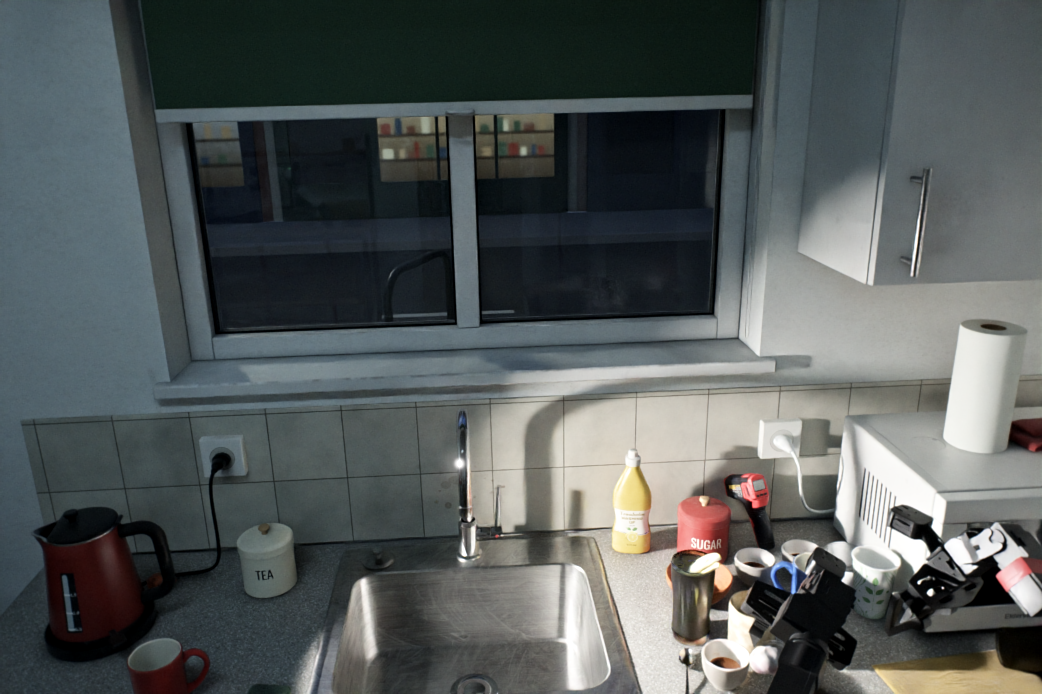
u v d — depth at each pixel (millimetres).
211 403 1600
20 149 1432
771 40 1517
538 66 1503
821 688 1263
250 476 1643
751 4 1496
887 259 1285
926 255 1287
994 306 1648
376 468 1656
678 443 1685
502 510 1705
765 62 1551
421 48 1480
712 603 1436
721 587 1484
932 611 1037
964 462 1413
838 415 1689
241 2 1439
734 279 1724
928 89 1208
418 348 1724
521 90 1514
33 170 1444
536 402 1636
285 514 1674
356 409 1614
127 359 1561
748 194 1673
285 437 1622
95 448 1603
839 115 1382
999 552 988
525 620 1632
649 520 1736
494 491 1690
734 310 1746
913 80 1203
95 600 1353
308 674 1317
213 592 1541
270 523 1575
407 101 1506
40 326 1531
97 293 1519
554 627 1640
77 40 1385
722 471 1711
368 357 1698
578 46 1497
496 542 1682
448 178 1649
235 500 1657
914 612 1025
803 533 1698
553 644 1630
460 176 1621
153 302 1531
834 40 1390
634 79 1521
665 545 1665
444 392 1625
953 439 1475
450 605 1613
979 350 1403
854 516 1600
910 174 1245
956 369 1455
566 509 1714
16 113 1414
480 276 1715
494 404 1631
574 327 1733
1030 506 1301
